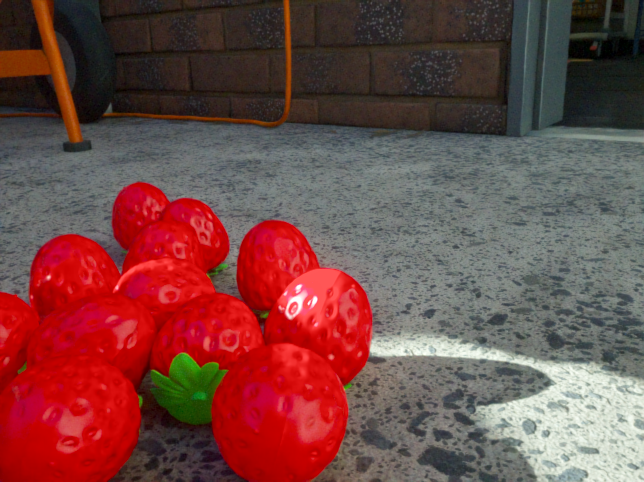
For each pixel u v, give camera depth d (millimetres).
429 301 361
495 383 273
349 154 847
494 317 338
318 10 1098
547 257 425
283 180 700
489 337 315
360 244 468
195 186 687
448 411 254
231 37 1239
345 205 582
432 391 269
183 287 287
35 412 183
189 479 220
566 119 1113
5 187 720
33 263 316
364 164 774
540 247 446
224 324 240
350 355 251
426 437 238
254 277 325
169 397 240
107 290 320
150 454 234
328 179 696
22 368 252
